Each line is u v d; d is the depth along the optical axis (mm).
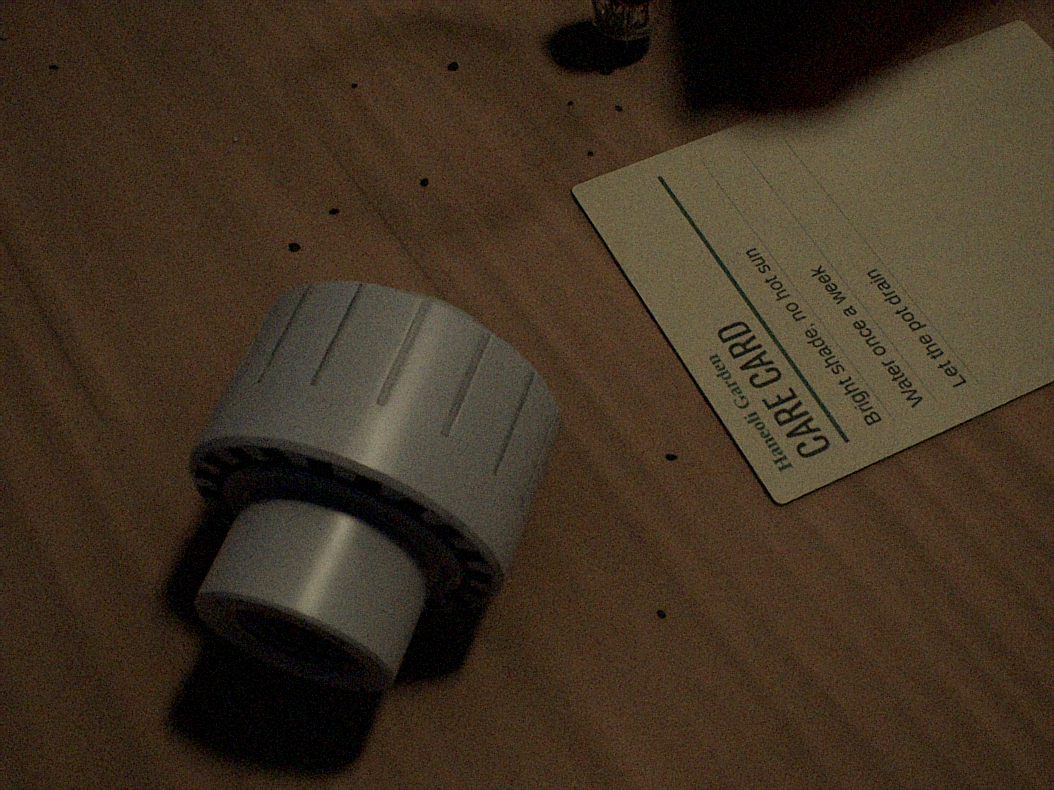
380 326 225
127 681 258
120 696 256
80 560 273
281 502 223
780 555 271
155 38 361
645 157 334
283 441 214
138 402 294
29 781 247
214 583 219
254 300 310
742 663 258
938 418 288
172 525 277
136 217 325
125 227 323
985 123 337
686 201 324
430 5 367
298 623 214
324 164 334
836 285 308
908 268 311
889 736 250
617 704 254
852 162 330
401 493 213
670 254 314
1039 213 320
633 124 340
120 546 274
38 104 347
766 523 275
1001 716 251
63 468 285
